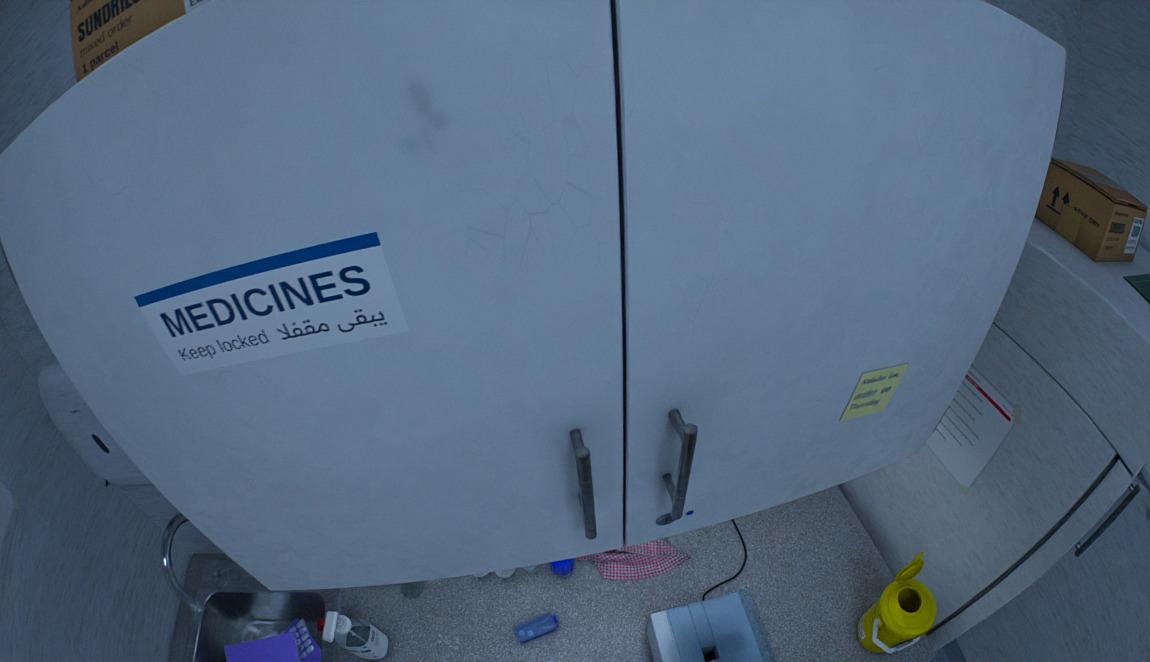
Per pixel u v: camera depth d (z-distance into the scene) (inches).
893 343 16.41
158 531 33.59
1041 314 18.88
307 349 11.52
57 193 6.78
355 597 35.25
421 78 8.27
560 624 33.38
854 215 12.28
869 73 9.59
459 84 8.51
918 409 20.33
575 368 13.80
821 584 33.34
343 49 7.52
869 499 38.27
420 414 13.76
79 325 9.07
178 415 11.88
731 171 10.83
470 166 9.64
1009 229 13.98
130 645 23.16
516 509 17.82
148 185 7.80
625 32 8.43
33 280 7.65
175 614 31.49
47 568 16.82
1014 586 20.24
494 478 16.32
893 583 26.86
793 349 15.25
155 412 11.60
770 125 10.21
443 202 10.01
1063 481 17.28
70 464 23.74
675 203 11.13
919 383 18.81
